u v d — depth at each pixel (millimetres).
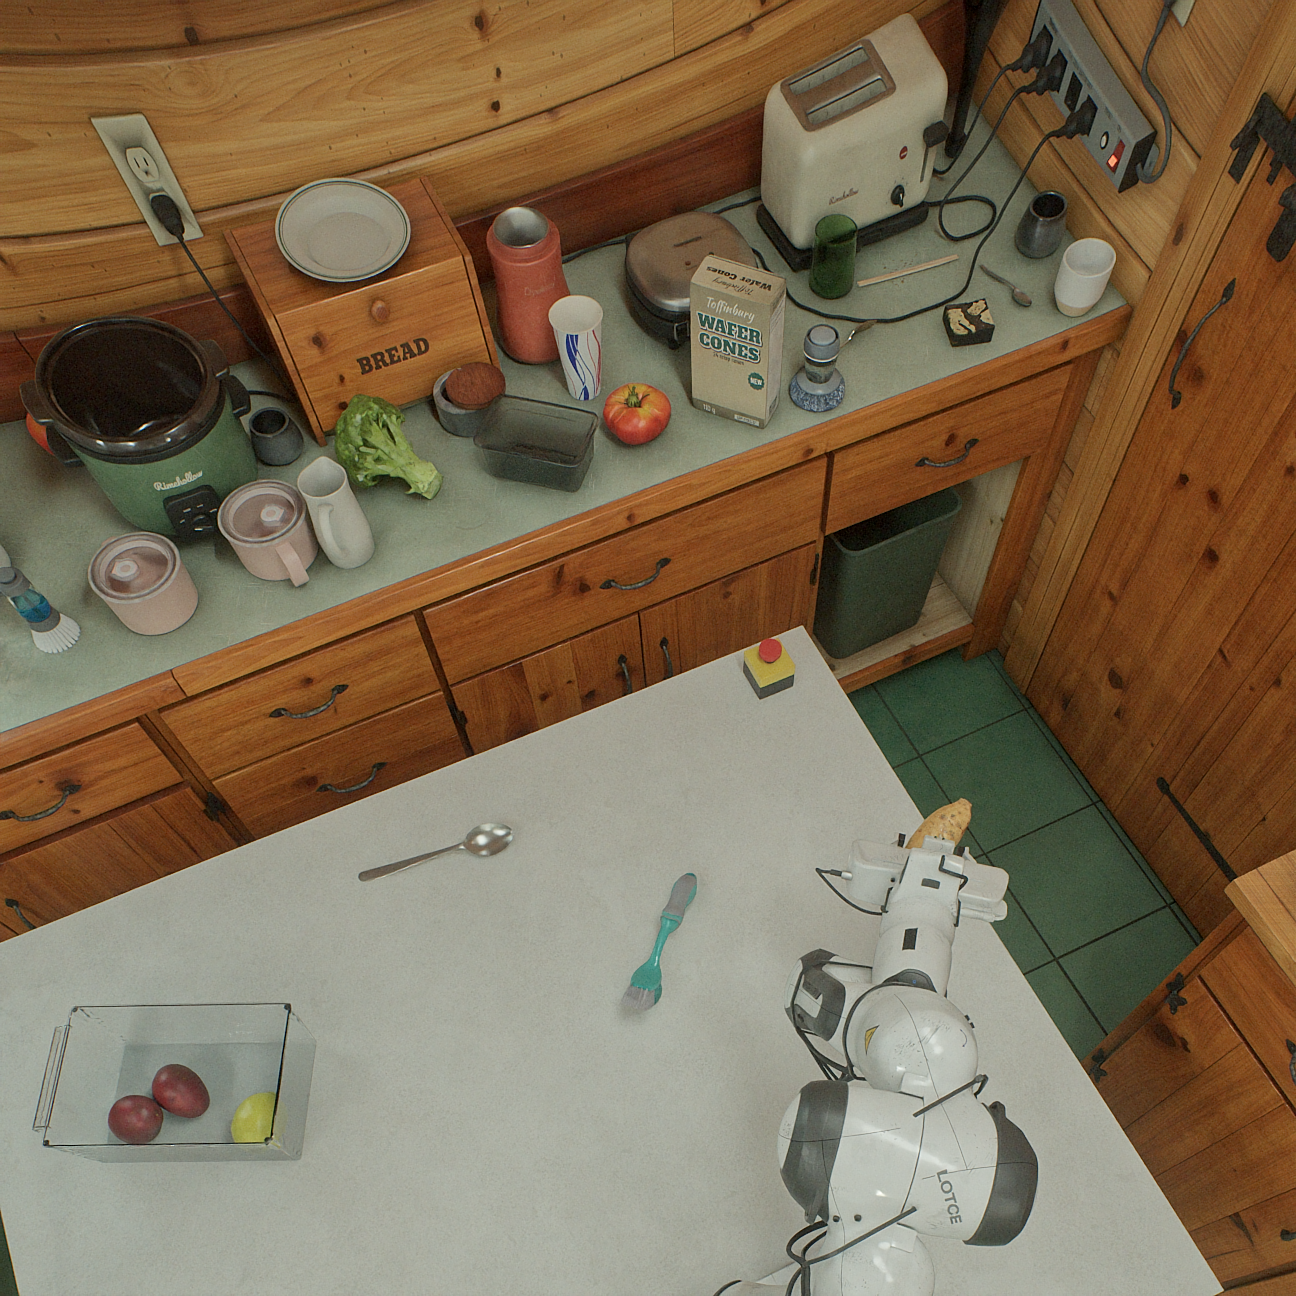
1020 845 2515
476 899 1684
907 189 1885
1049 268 1917
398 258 1641
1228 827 2174
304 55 1627
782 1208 1496
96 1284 1470
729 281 1603
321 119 1674
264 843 1726
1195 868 2328
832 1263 851
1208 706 2080
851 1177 827
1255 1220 1792
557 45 1735
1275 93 1577
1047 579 2382
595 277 1928
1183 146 1721
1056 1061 1572
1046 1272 1460
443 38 1673
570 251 1946
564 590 1842
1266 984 1511
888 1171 820
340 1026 1607
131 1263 1480
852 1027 1014
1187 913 2423
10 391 1765
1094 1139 1528
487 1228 1492
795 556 2040
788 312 1889
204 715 1717
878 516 2570
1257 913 1444
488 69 1716
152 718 1700
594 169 1875
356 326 1677
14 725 1581
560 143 1823
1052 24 1839
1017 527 2320
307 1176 1523
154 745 1723
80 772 1700
